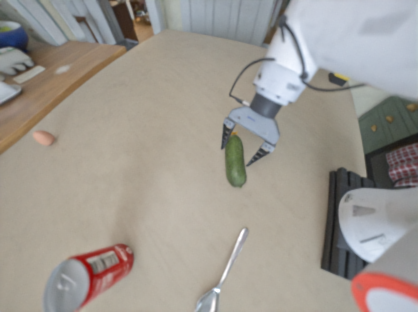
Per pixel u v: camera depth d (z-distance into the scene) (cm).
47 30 61.0
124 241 24.2
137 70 50.4
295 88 16.0
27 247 22.3
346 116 40.8
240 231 25.5
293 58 13.9
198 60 53.6
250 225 26.0
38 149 33.3
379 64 8.1
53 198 27.2
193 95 43.1
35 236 23.3
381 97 108.5
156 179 30.1
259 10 96.5
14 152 32.8
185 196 28.5
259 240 24.8
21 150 33.1
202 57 54.9
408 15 6.6
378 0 7.3
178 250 23.9
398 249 9.0
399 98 95.1
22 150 33.1
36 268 20.8
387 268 8.0
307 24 11.4
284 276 21.9
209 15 111.3
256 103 20.2
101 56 57.7
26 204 26.2
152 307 19.5
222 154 33.2
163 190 29.0
